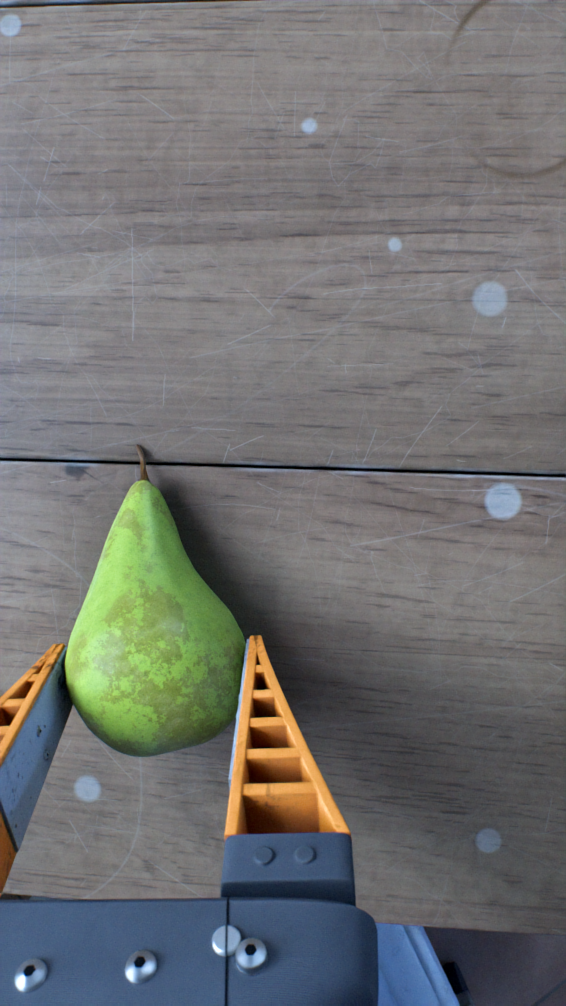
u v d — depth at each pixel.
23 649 0.281
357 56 0.263
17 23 0.272
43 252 0.275
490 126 0.260
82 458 0.277
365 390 0.267
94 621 0.231
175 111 0.269
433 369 0.265
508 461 0.264
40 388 0.277
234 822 0.168
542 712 0.266
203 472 0.273
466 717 0.268
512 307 0.262
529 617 0.265
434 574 0.267
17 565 0.280
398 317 0.265
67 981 0.132
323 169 0.265
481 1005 1.037
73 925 0.142
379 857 0.273
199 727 0.226
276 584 0.272
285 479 0.271
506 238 0.261
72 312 0.275
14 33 0.272
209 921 0.141
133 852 0.281
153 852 0.280
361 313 0.266
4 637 0.281
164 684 0.220
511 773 0.268
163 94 0.269
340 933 0.139
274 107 0.266
